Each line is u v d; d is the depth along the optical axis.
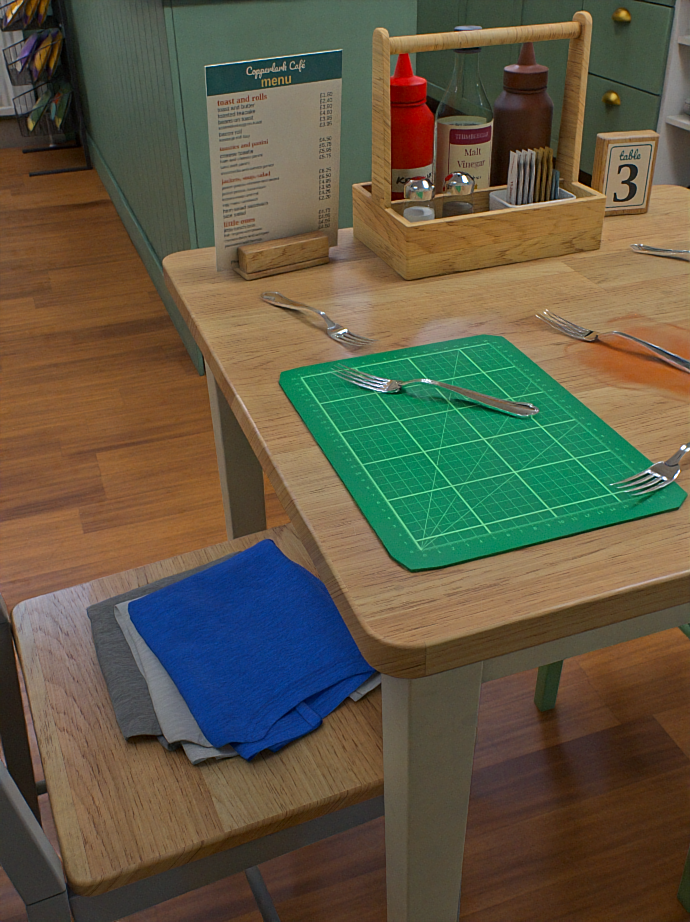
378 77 0.970
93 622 0.982
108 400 2.362
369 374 0.830
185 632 0.942
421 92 1.013
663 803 1.341
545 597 0.583
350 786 0.828
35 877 0.727
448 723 0.649
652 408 0.775
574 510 0.655
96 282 3.016
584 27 1.012
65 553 1.848
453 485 0.683
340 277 1.026
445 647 0.558
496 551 0.618
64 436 2.220
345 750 0.861
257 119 0.951
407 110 1.015
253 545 1.118
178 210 2.331
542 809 1.336
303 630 0.957
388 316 0.938
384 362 0.849
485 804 1.345
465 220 1.001
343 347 0.881
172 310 2.693
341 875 1.257
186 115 2.119
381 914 1.209
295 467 0.712
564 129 1.086
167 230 2.571
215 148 0.946
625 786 1.366
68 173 4.055
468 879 1.248
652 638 1.619
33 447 2.182
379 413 0.772
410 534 0.635
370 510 0.659
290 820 0.810
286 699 0.895
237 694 0.894
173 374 2.473
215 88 0.912
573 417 0.761
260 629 0.959
